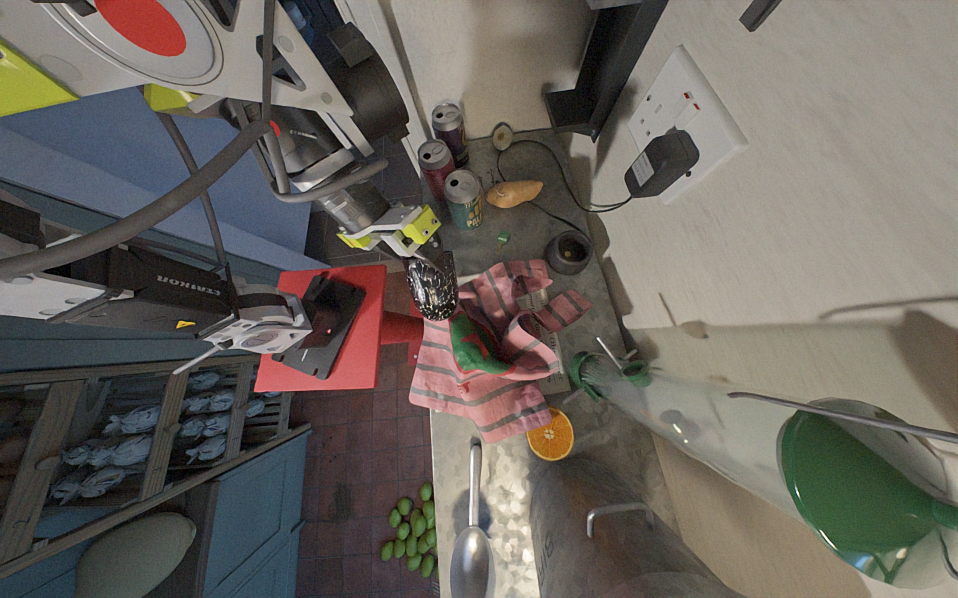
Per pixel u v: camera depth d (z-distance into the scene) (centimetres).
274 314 26.2
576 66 39.7
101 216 55.1
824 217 13.5
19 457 43.1
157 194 66.6
